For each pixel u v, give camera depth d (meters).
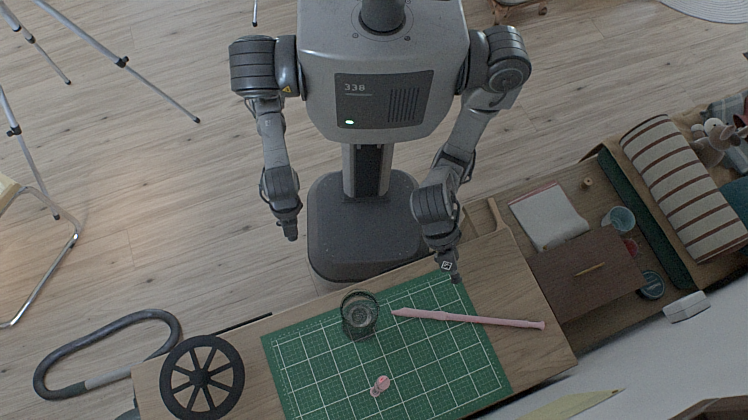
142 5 2.429
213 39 2.337
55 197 1.975
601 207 1.521
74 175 2.019
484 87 0.871
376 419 0.928
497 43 0.827
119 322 1.738
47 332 1.748
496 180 2.053
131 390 1.676
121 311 1.791
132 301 1.807
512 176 2.063
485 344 0.991
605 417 0.475
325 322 1.003
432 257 1.068
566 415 0.575
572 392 0.747
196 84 2.224
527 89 2.255
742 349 0.470
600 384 0.698
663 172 1.326
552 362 0.981
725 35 2.458
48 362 1.674
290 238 1.117
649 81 2.301
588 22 2.448
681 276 1.365
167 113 2.156
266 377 0.958
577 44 2.382
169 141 2.096
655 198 1.382
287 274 1.867
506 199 1.524
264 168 1.020
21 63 2.267
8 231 1.908
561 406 0.656
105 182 2.009
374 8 0.729
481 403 0.944
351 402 0.940
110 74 2.242
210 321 1.786
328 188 1.729
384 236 1.660
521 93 2.244
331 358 0.974
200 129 2.124
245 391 0.946
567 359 0.984
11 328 1.748
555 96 2.243
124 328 1.765
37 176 1.745
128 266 1.863
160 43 2.323
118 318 1.779
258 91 0.820
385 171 1.532
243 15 2.405
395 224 1.678
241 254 1.895
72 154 2.061
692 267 1.345
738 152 1.464
